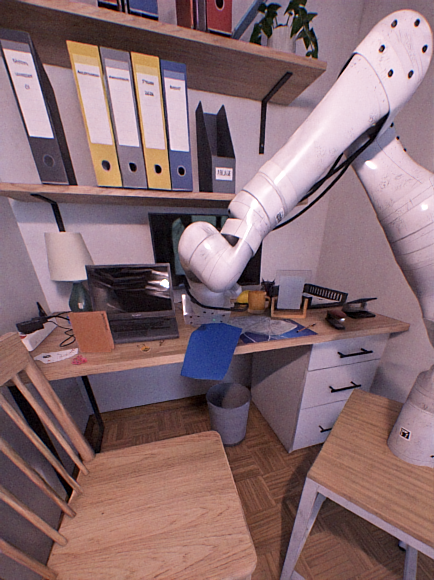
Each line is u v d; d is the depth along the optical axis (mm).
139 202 991
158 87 727
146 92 725
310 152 303
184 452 756
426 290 415
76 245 931
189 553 513
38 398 933
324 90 1092
